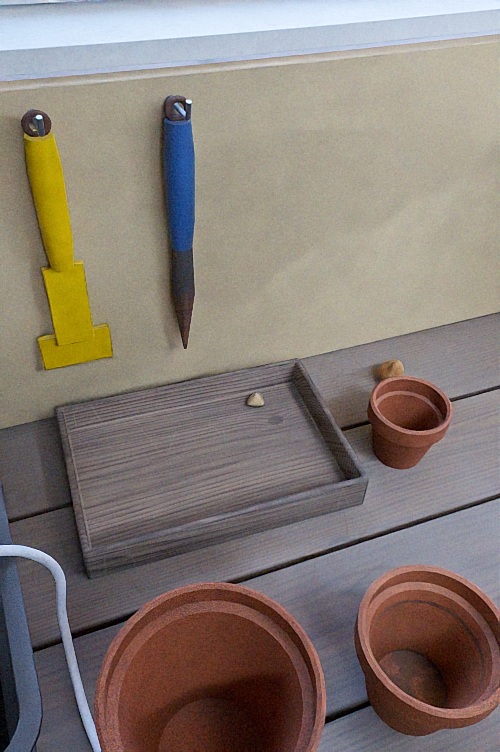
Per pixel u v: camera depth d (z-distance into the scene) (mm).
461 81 703
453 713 482
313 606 649
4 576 497
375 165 734
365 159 723
